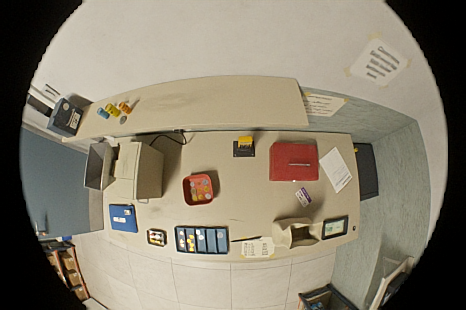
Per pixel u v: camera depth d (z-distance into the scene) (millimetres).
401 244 332
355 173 589
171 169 618
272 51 248
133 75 279
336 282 850
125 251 1104
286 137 650
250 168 614
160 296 943
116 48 181
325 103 419
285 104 292
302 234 524
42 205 359
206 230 539
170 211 565
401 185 481
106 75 245
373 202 746
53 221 442
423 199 265
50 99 198
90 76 222
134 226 525
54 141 607
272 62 280
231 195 584
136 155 431
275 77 315
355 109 423
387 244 464
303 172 521
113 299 787
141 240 519
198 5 141
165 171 616
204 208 570
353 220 520
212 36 212
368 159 766
